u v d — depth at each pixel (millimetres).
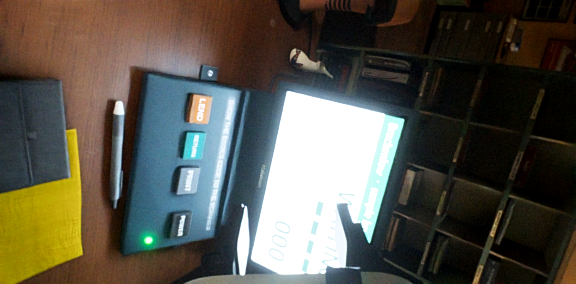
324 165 441
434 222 1630
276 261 483
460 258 1844
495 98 1737
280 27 565
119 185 397
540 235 1627
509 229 1704
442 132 1895
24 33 293
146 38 383
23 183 308
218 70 482
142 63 387
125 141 397
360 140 418
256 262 498
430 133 1935
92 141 366
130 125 396
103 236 408
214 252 159
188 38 427
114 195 394
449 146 1874
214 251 158
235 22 482
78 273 395
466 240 1555
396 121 398
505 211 1492
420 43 4085
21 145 299
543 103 1391
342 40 2527
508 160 1704
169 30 403
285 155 465
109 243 417
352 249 161
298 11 565
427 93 1684
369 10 494
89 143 364
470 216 1812
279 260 481
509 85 1699
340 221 179
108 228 411
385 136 405
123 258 440
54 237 361
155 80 388
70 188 360
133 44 373
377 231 418
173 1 397
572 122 1551
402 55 1731
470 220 1812
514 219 1691
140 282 474
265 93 509
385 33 3143
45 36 306
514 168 1428
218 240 174
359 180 422
